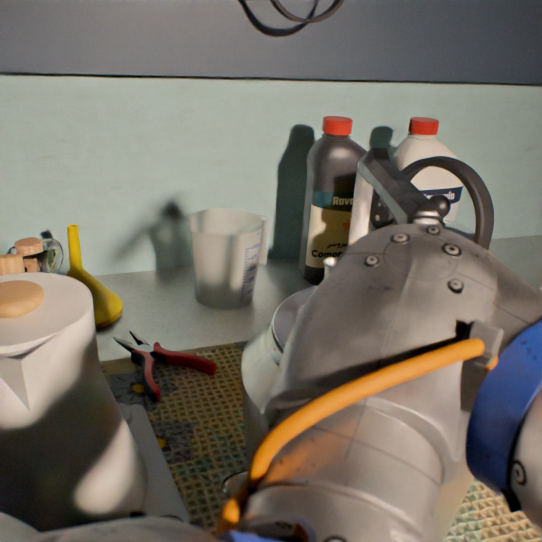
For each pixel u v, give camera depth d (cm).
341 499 15.9
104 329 70.1
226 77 78.7
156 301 77.2
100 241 82.5
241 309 76.8
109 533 13.1
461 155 97.8
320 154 76.3
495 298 22.1
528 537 46.0
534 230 111.3
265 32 76.0
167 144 79.9
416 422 17.8
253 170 85.9
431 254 22.3
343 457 16.8
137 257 85.5
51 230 79.5
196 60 74.5
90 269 83.8
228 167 84.4
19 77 70.2
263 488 17.7
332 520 15.5
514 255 100.1
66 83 72.3
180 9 71.3
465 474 39.9
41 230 79.0
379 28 81.1
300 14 76.6
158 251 86.3
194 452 52.1
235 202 87.2
